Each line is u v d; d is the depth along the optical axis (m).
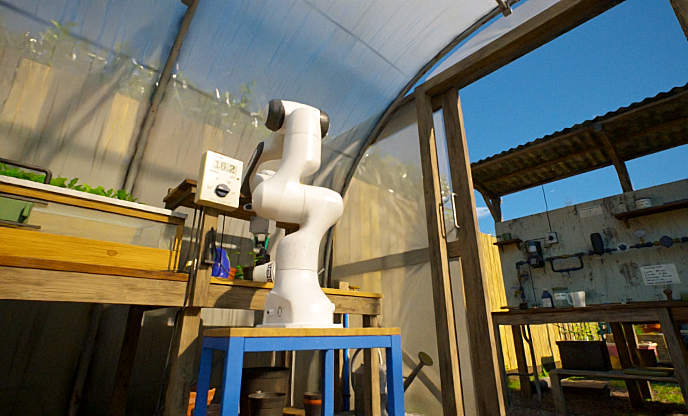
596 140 2.975
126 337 1.313
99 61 1.449
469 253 1.721
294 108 1.092
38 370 1.301
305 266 0.870
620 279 2.856
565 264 3.175
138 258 0.940
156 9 1.455
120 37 1.449
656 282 2.688
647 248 2.778
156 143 1.966
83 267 0.789
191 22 1.537
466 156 1.885
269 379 1.419
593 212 3.106
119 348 1.487
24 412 1.249
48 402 1.298
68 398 1.339
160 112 2.023
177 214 1.033
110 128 1.545
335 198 0.973
